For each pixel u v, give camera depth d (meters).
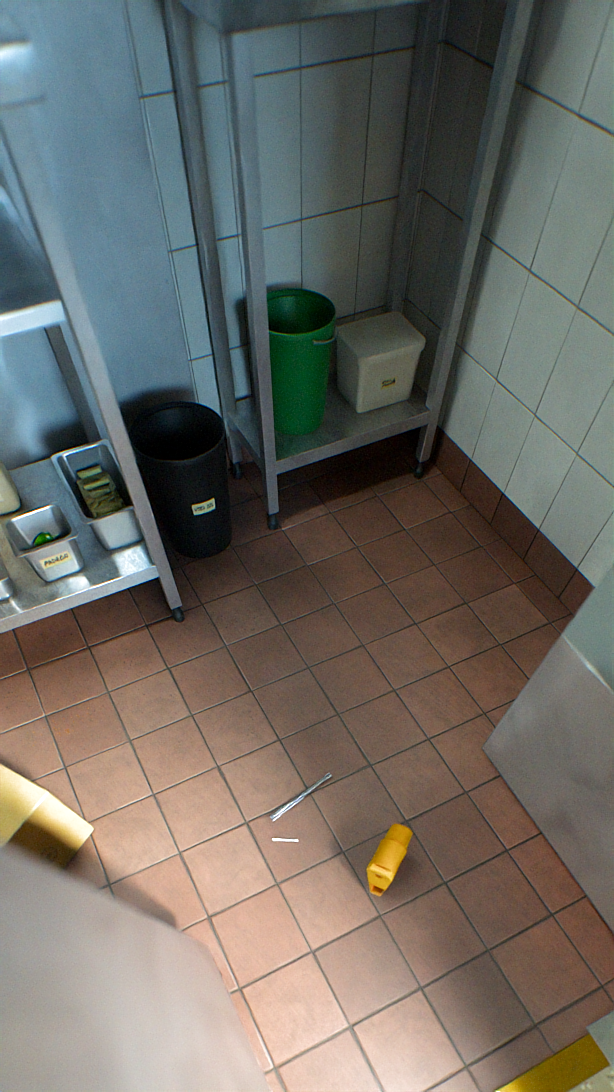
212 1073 0.513
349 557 1.481
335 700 1.293
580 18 0.839
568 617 1.395
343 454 1.657
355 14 0.962
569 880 1.114
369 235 1.265
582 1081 0.963
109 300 1.149
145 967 0.460
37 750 1.238
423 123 1.092
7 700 1.293
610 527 1.183
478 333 1.273
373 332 1.323
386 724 1.265
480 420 1.386
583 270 0.999
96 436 1.320
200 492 1.275
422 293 1.374
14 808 0.936
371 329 1.328
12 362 1.164
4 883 0.274
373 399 1.387
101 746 1.243
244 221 0.914
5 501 1.228
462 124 1.085
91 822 1.166
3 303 0.732
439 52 1.053
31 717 1.273
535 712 0.981
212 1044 0.574
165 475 1.223
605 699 0.810
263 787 1.199
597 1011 1.012
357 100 1.058
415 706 1.286
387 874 0.963
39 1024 0.241
